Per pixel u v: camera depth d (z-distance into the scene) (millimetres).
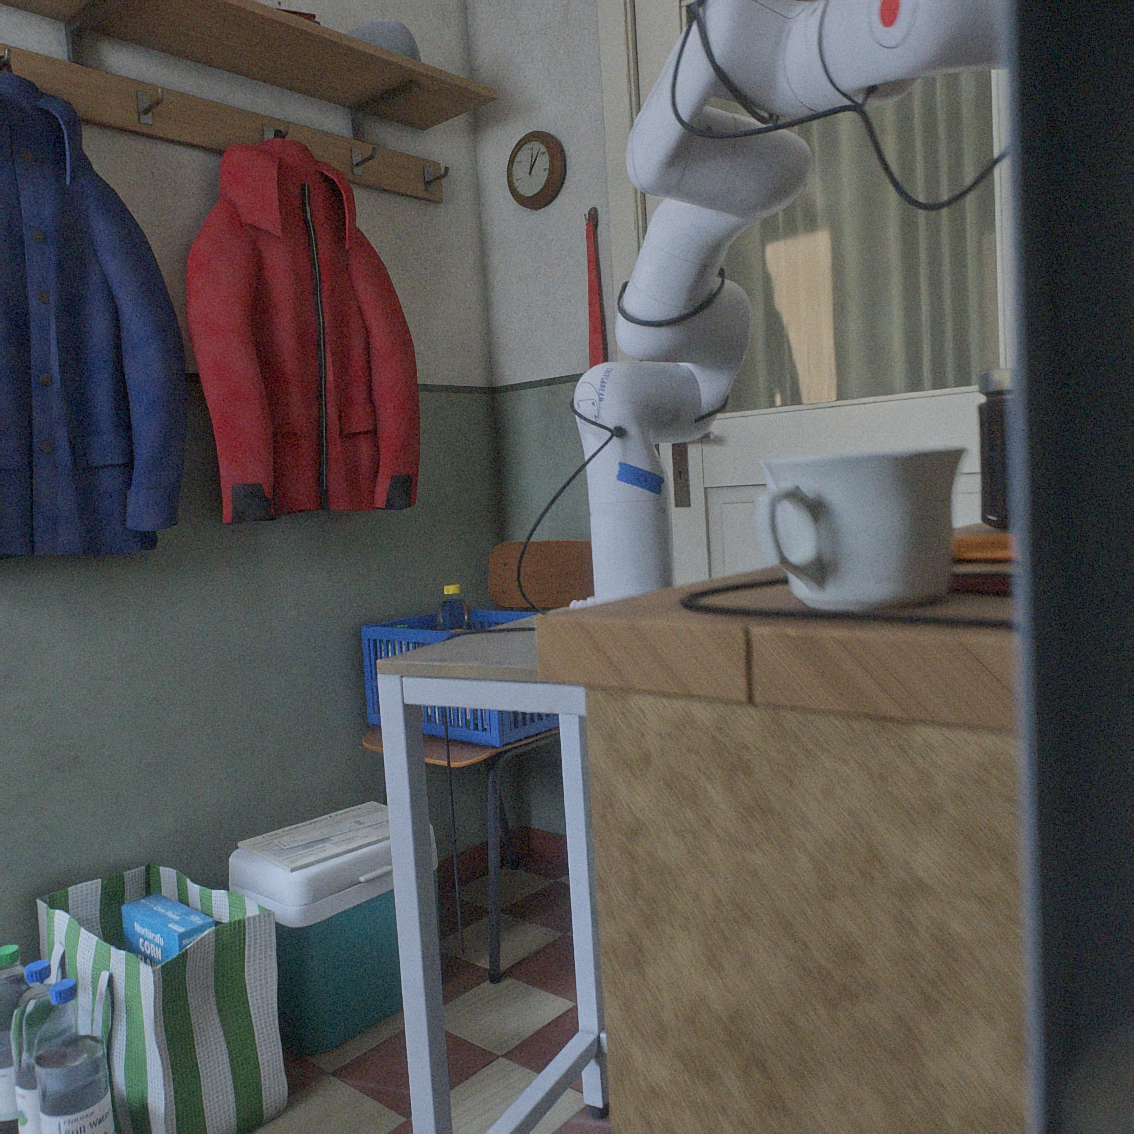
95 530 1654
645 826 467
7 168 1529
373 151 2073
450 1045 1696
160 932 1573
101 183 1657
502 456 2460
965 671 361
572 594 2265
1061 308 269
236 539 1928
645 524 1105
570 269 2261
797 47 761
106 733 1738
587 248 2200
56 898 1644
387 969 1795
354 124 2126
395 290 2105
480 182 2417
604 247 2192
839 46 633
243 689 1940
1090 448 268
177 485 1721
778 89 803
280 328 1867
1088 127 261
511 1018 1770
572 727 1426
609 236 2180
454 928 2150
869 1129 406
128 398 1700
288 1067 1661
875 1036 400
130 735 1770
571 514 2331
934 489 434
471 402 2404
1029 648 254
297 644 2033
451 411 2355
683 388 1127
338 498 1975
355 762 2145
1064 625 277
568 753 1433
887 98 724
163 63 1814
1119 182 258
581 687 961
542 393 2353
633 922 478
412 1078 1116
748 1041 441
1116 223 259
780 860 421
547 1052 1657
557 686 974
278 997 1719
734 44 773
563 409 2315
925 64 580
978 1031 372
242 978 1494
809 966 417
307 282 1917
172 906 1645
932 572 440
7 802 1616
